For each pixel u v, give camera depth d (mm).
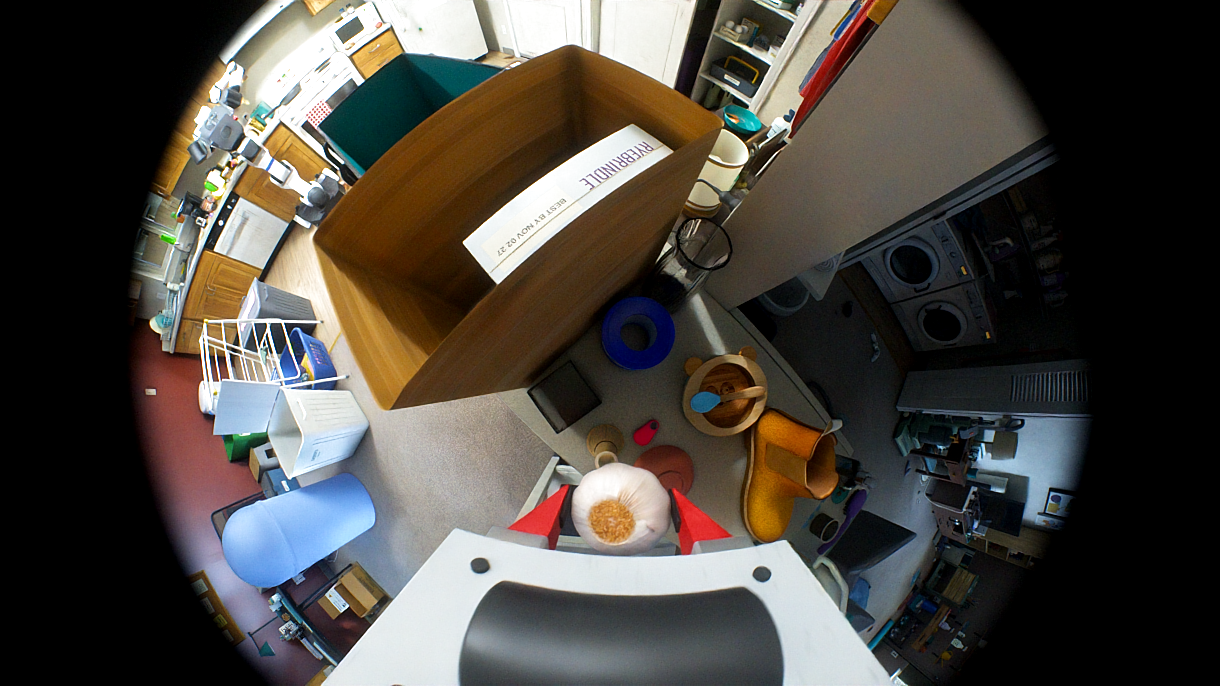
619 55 1269
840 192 155
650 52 1128
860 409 1414
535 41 1415
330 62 621
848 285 1512
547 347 331
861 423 1403
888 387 1447
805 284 443
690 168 188
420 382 133
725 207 637
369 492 1193
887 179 110
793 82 764
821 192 171
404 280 273
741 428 400
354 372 1285
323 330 1298
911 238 998
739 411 428
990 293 704
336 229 146
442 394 171
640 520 115
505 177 279
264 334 822
